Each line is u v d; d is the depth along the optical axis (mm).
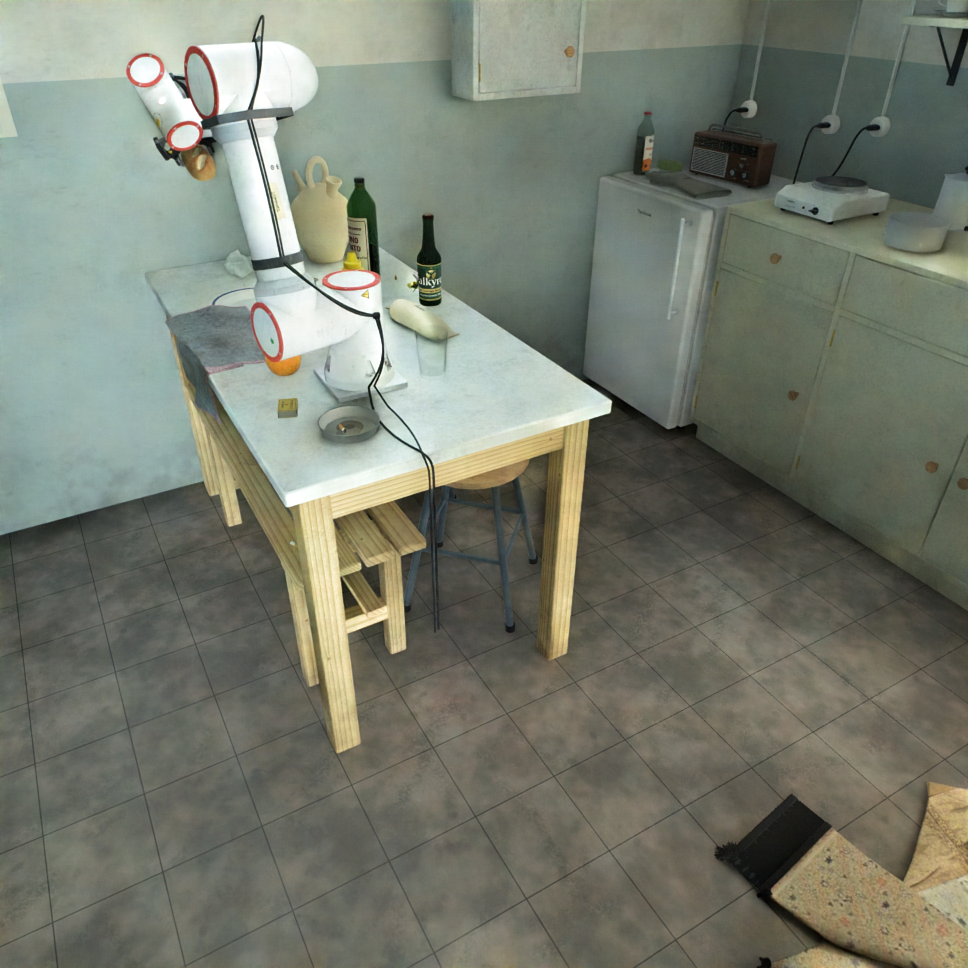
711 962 1409
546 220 2880
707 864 1562
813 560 2359
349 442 1459
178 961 1406
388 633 1993
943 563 2158
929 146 2436
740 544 2422
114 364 2364
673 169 2904
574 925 1462
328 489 1363
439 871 1547
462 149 2581
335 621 1568
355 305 1528
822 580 2282
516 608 2178
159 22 2003
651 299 2807
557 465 1700
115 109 2047
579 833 1616
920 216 2164
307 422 1528
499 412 1565
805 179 2850
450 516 2538
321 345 1523
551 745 1797
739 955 1419
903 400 2129
